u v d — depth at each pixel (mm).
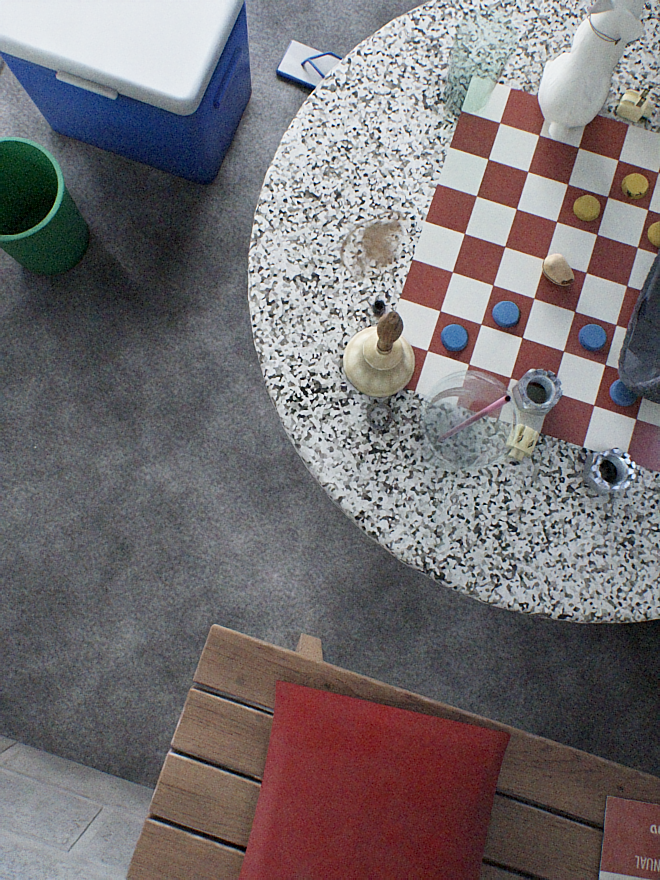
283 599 1488
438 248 850
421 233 853
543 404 800
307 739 988
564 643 1483
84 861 1084
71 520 1507
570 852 1011
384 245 850
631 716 1463
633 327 830
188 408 1548
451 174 865
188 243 1605
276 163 864
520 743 1033
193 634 1475
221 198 1623
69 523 1506
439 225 855
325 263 846
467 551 797
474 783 983
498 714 1460
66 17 1327
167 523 1509
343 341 832
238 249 1605
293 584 1493
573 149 873
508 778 1025
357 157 867
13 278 1587
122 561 1496
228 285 1591
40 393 1548
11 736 1439
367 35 1691
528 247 852
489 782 992
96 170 1629
